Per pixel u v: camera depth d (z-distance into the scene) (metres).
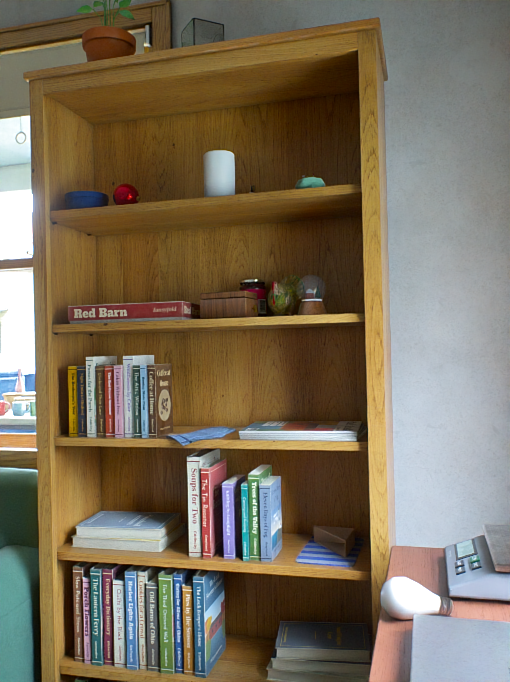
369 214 1.378
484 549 1.103
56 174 1.668
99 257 1.854
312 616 1.693
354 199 1.471
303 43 1.416
